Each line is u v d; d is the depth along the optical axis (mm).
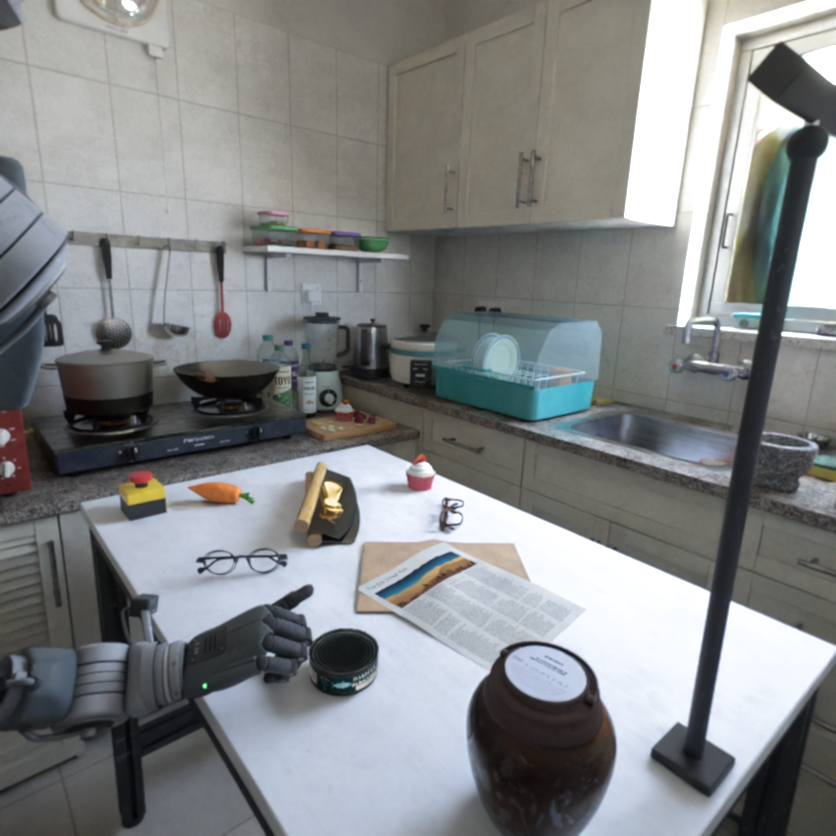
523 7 2130
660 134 1643
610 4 1579
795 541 1162
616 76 1591
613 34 1583
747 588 1238
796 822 1239
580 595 883
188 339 2004
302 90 2089
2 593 1304
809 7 1520
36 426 1585
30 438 1758
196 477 1508
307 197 2187
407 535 1063
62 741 1458
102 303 1808
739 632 807
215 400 1935
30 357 509
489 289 2437
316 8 2062
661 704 664
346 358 2460
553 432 1595
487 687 501
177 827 1333
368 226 2394
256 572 916
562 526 1605
